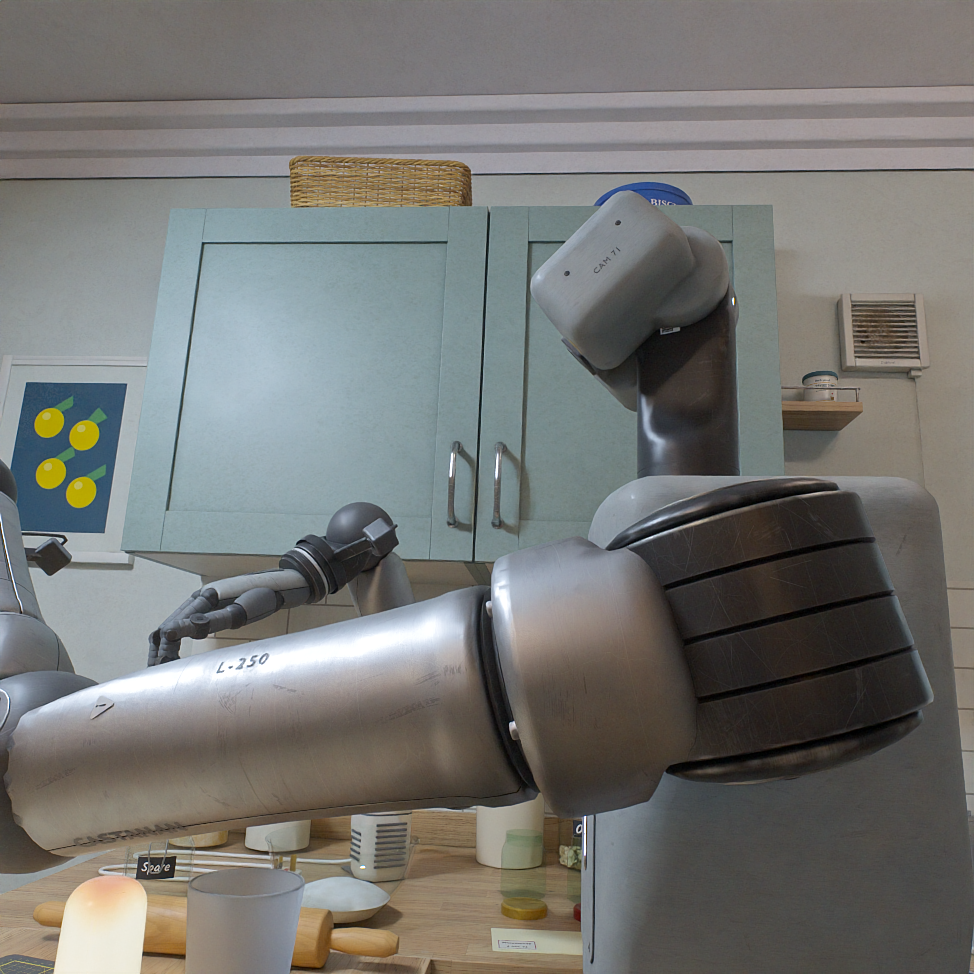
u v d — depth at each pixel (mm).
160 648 689
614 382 621
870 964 370
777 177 1768
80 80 1776
